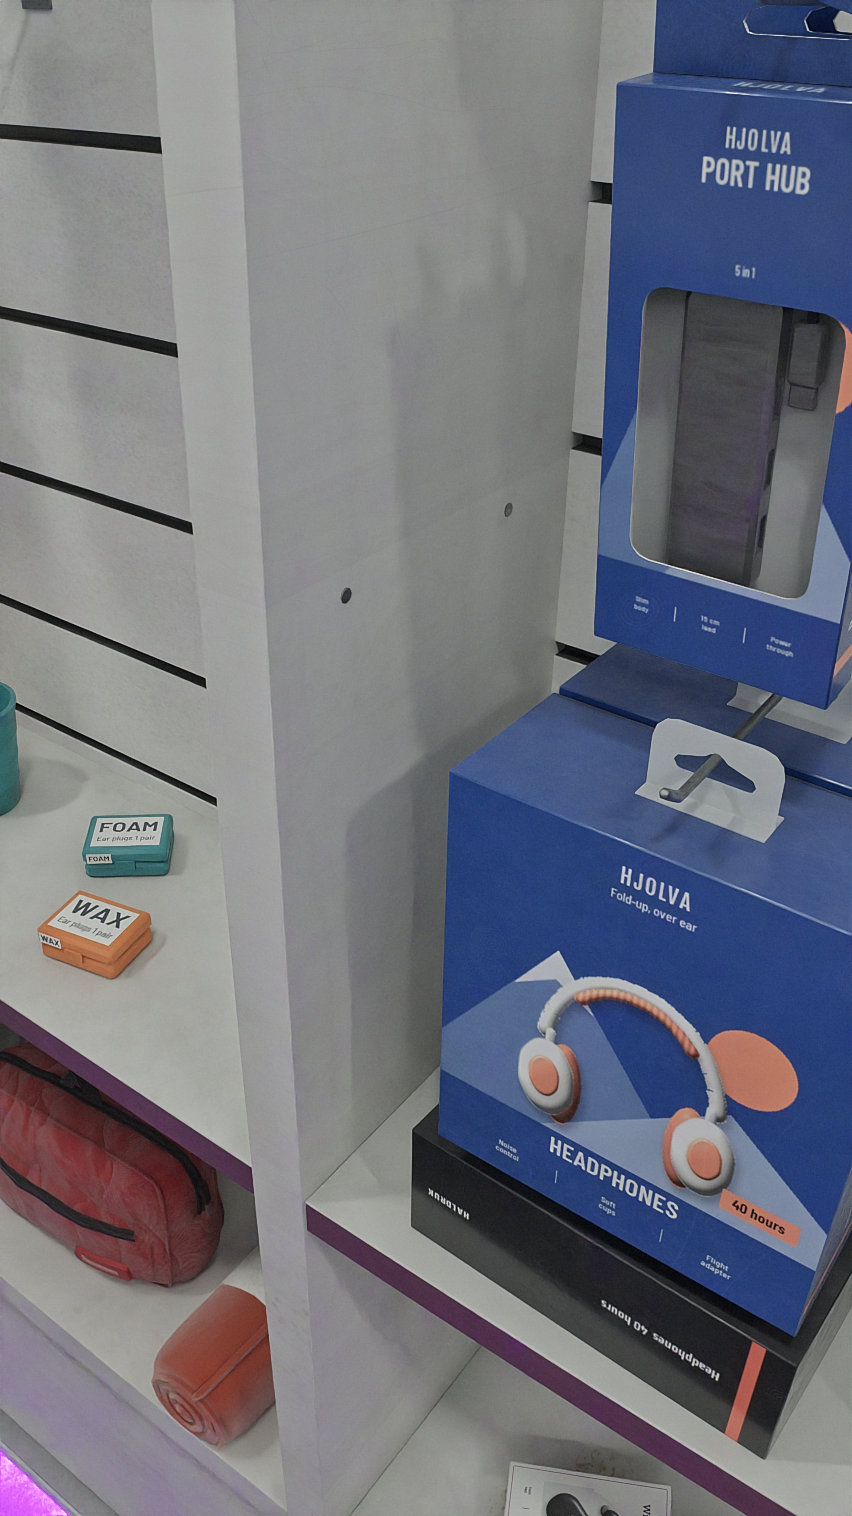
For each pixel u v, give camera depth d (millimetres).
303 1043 589
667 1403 552
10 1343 1197
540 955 472
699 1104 456
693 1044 444
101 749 987
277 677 478
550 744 475
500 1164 547
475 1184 577
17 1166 1012
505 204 496
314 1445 779
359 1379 794
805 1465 527
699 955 424
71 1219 984
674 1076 457
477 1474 896
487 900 477
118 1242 977
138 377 771
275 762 496
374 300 450
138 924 794
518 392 552
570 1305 571
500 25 455
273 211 394
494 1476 895
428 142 444
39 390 835
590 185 543
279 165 389
